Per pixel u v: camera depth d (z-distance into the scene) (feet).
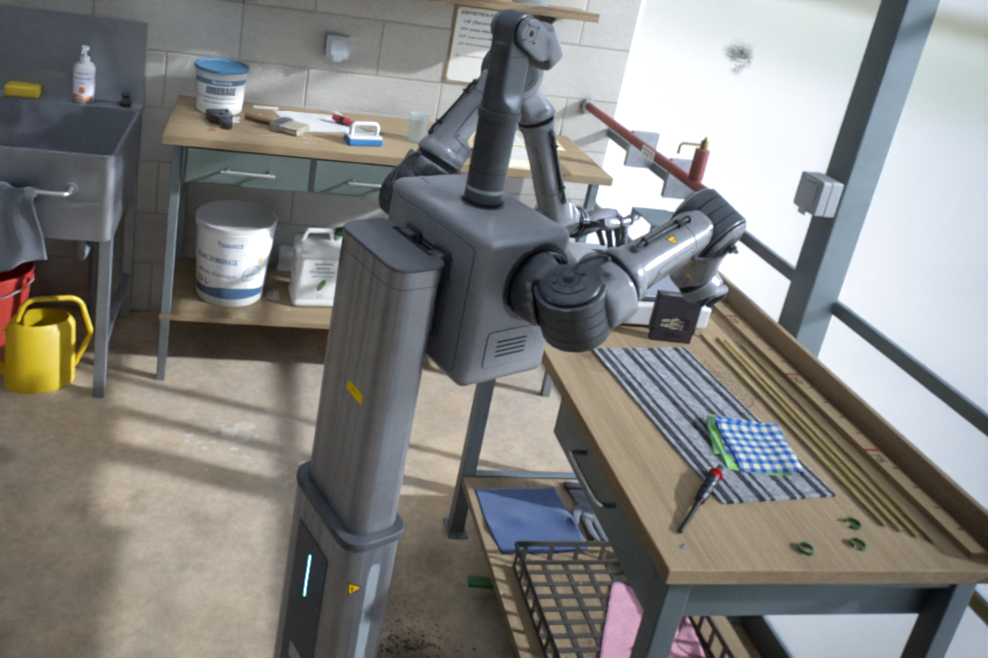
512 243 3.866
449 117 4.852
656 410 5.226
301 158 8.731
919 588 4.569
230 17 9.753
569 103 10.740
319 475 4.450
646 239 3.932
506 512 7.252
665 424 5.092
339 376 4.217
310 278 9.648
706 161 7.954
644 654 4.249
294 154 8.688
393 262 3.812
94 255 10.217
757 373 5.861
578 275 3.754
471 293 3.890
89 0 9.459
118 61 9.669
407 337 3.892
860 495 4.732
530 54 3.982
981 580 4.305
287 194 10.562
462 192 4.344
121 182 8.661
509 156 4.132
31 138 9.542
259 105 9.999
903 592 4.560
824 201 6.218
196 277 9.634
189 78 9.910
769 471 4.766
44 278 10.437
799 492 4.650
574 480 7.811
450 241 4.003
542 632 6.105
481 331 3.947
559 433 5.612
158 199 10.330
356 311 4.045
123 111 9.600
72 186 8.081
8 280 10.033
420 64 10.278
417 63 10.268
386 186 4.839
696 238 4.039
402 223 4.351
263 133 8.965
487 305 3.908
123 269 10.336
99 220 8.244
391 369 3.914
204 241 9.304
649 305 6.240
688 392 5.487
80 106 9.509
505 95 4.004
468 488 7.481
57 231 8.216
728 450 4.876
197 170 8.600
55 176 8.038
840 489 4.757
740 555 4.120
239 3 9.718
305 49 10.006
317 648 4.443
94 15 9.519
